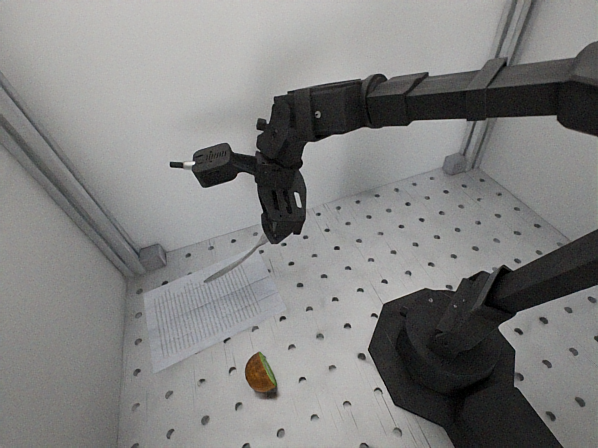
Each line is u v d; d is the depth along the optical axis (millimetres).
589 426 406
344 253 632
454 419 414
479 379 406
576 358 463
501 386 399
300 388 468
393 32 513
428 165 767
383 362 474
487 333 330
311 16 457
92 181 515
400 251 623
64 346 399
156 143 508
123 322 565
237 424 444
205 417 460
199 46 436
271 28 450
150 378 498
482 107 208
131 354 527
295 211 381
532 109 192
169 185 568
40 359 355
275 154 364
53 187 461
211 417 452
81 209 509
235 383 481
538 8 528
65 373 386
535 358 468
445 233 644
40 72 397
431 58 569
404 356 458
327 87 258
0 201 370
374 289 571
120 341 535
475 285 371
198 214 634
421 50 552
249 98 509
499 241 621
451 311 382
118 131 476
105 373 465
